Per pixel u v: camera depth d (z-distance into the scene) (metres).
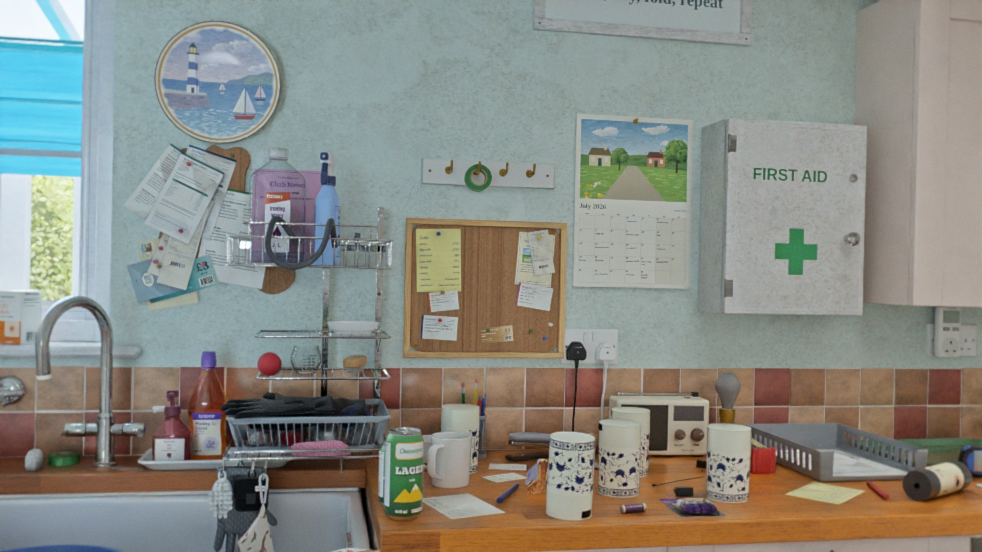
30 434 1.935
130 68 1.972
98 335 2.037
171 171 1.975
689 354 2.227
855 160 2.140
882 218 2.179
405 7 2.084
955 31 2.084
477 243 2.113
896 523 1.612
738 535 1.554
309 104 2.046
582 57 2.166
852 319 2.310
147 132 1.980
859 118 2.281
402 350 2.093
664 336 2.214
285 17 2.033
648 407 2.081
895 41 2.143
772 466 1.940
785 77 2.267
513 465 1.963
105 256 2.038
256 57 2.001
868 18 2.252
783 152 2.105
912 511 1.646
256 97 2.009
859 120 2.281
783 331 2.274
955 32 2.084
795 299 2.115
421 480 1.520
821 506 1.668
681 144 2.213
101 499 1.772
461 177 2.098
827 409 2.291
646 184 2.196
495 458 2.035
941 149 2.072
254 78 2.008
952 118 2.085
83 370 1.956
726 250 2.081
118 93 1.968
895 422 2.330
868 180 2.238
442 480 1.743
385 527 1.468
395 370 2.082
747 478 1.688
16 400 1.916
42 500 1.753
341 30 2.057
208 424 1.914
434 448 1.716
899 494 1.776
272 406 1.763
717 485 1.686
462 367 2.118
